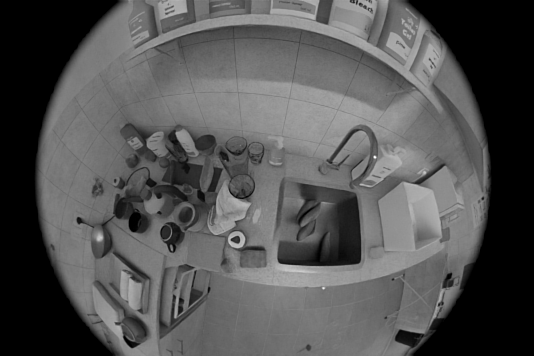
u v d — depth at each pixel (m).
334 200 0.723
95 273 0.226
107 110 0.353
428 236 0.356
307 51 0.266
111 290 0.228
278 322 0.853
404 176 0.636
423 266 0.682
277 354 0.620
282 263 0.445
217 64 0.332
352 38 0.119
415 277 0.731
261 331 0.793
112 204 0.462
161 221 0.468
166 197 0.446
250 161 0.641
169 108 0.505
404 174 0.619
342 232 0.636
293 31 0.220
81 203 0.255
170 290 0.447
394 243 0.384
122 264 0.328
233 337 0.731
